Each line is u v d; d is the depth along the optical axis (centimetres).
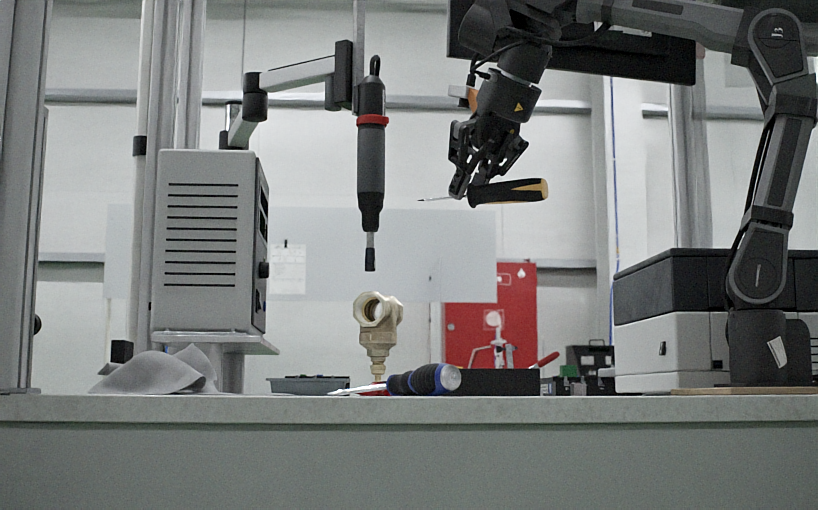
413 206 741.2
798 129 103.5
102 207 720.6
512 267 694.2
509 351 163.1
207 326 141.2
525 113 116.1
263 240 156.5
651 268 121.3
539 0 113.0
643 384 123.8
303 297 542.6
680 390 106.3
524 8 114.7
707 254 114.6
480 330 685.0
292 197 734.3
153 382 92.0
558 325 736.1
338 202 736.7
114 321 708.0
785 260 100.3
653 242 753.1
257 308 145.1
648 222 755.3
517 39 113.7
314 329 719.8
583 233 749.4
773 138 104.8
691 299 113.5
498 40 115.0
